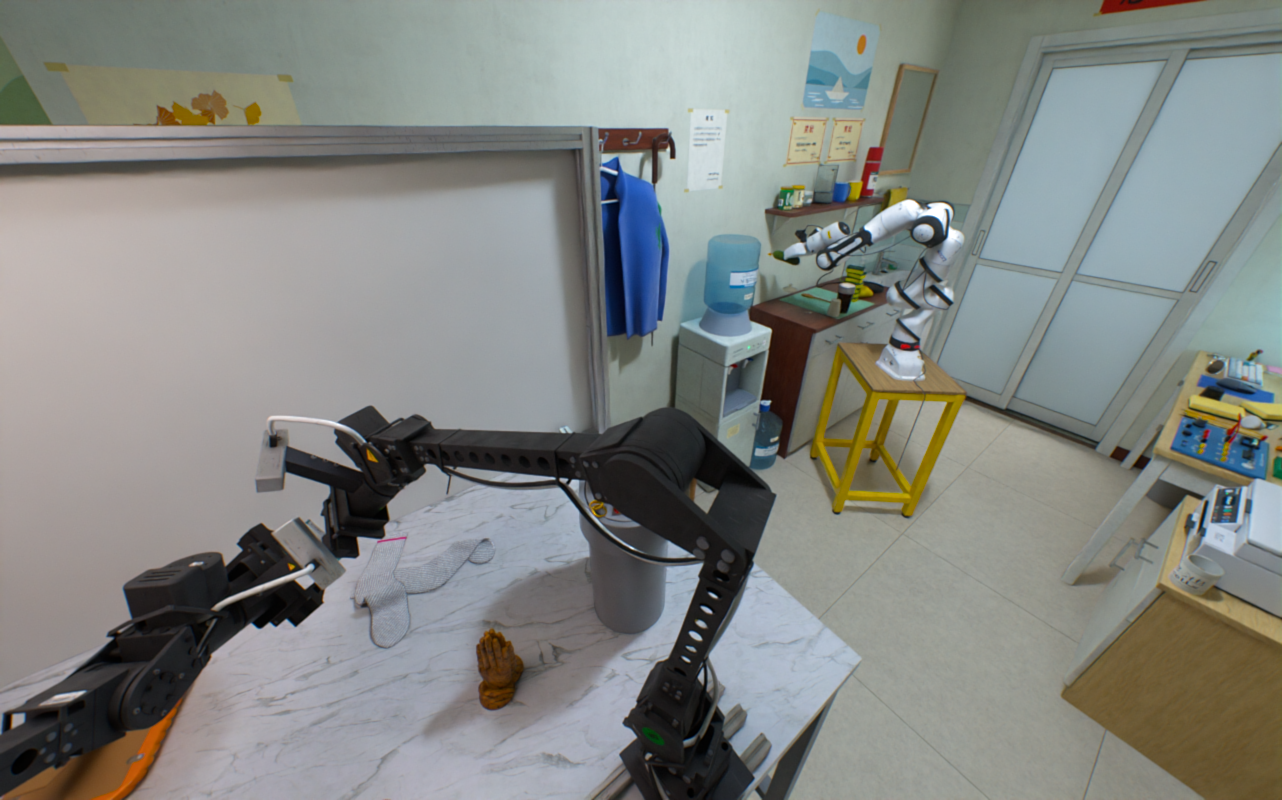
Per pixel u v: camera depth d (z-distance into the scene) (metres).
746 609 0.859
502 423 1.126
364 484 0.621
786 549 2.062
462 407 1.039
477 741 0.674
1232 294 2.111
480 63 1.246
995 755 1.386
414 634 0.816
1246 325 2.107
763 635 0.815
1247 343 2.121
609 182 1.598
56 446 0.661
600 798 0.601
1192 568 1.175
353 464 0.940
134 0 0.859
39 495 0.671
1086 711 1.476
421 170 0.796
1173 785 1.323
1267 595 1.132
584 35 1.383
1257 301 2.061
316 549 0.523
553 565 0.945
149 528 0.771
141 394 0.694
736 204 2.096
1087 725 1.455
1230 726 1.202
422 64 1.168
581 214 1.005
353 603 0.869
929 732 1.438
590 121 1.505
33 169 0.549
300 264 0.747
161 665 0.432
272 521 0.888
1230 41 1.941
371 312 0.841
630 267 1.761
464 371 1.005
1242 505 1.272
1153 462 1.578
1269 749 1.156
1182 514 1.437
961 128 2.724
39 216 0.566
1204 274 2.226
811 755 1.385
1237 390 1.868
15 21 0.793
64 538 0.709
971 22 2.540
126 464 0.717
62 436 0.660
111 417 0.684
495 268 0.951
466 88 1.250
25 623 0.723
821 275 2.824
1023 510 2.273
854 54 2.171
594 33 1.398
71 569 0.730
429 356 0.943
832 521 2.209
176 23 0.901
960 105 2.694
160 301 0.664
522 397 1.130
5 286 0.573
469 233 0.890
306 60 1.035
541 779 0.634
